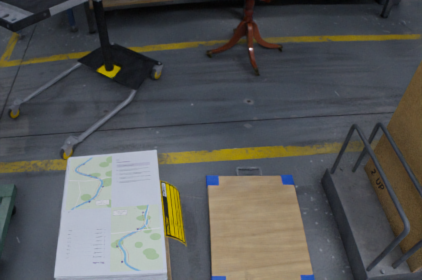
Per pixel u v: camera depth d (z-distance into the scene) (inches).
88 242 41.64
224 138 68.20
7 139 78.12
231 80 79.46
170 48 91.69
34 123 80.22
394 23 86.43
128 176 47.28
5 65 99.28
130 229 41.91
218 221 51.37
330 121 66.38
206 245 54.14
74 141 69.42
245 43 88.58
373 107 66.80
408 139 41.02
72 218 44.26
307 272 43.48
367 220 47.19
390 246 37.02
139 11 108.36
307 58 80.89
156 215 42.60
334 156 60.63
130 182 46.57
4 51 104.93
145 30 99.87
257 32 80.47
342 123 65.47
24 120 81.51
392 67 74.16
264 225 49.48
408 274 41.00
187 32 95.95
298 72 77.88
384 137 46.78
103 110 79.35
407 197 41.65
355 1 97.01
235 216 51.39
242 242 48.41
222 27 95.29
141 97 80.27
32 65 96.82
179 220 44.70
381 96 68.49
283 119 68.92
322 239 50.74
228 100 75.17
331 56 80.14
